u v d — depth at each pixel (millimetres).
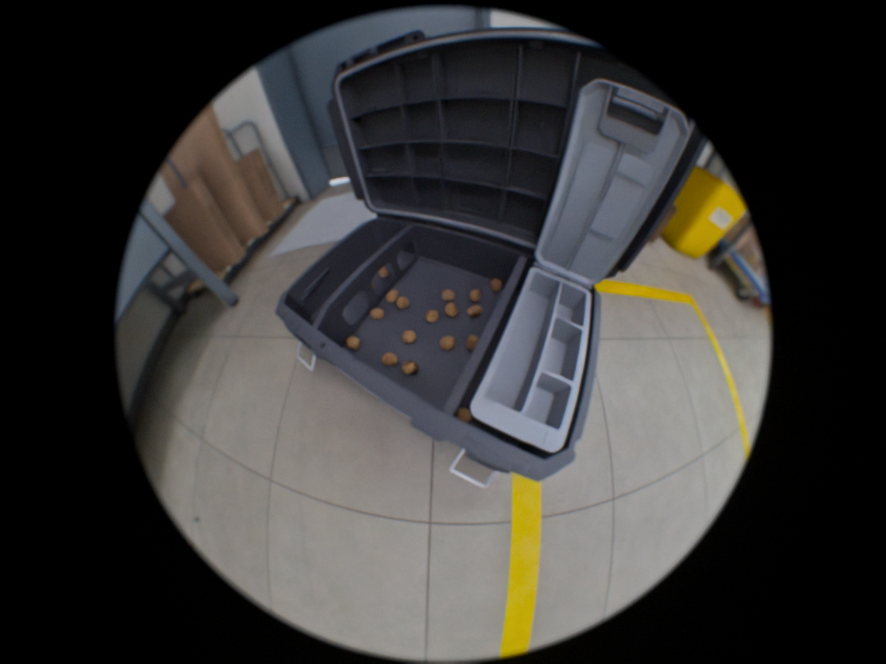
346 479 257
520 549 188
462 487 250
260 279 553
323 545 190
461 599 146
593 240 215
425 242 421
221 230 415
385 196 391
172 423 265
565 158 152
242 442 274
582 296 281
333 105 190
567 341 276
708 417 220
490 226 326
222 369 367
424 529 217
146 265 157
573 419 190
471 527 216
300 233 683
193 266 308
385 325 380
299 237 663
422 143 252
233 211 489
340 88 167
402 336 346
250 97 300
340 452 281
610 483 219
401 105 186
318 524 211
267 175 549
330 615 109
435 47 98
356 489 249
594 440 263
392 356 321
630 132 88
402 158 291
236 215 508
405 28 280
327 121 692
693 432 217
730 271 544
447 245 398
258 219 564
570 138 130
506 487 245
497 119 177
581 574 141
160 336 408
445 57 115
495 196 285
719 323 348
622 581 107
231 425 291
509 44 79
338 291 296
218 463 239
